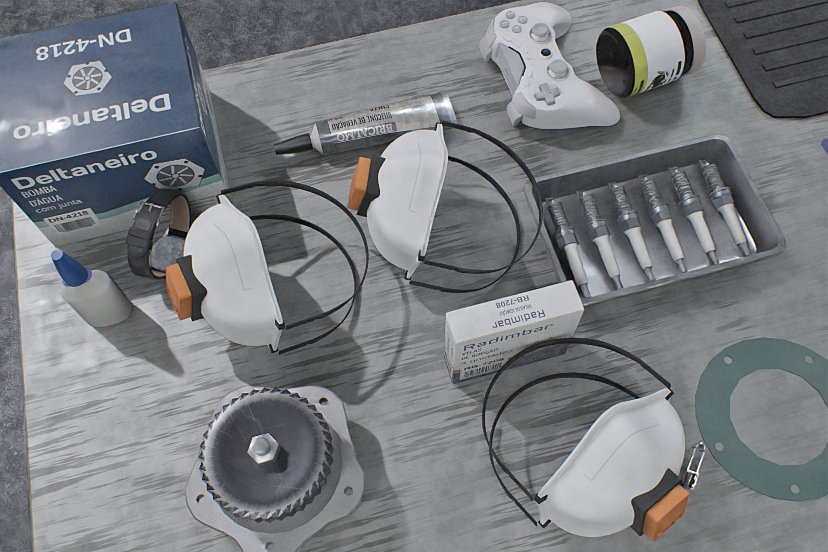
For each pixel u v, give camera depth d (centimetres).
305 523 58.0
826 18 82.8
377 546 61.2
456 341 58.3
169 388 67.0
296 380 67.1
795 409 65.4
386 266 71.6
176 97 65.2
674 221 72.8
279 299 70.4
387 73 81.1
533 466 63.7
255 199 74.9
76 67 66.7
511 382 66.8
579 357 67.6
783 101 78.4
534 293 59.8
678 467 55.4
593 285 70.2
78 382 67.3
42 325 69.7
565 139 77.3
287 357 68.0
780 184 74.7
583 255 71.5
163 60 66.9
